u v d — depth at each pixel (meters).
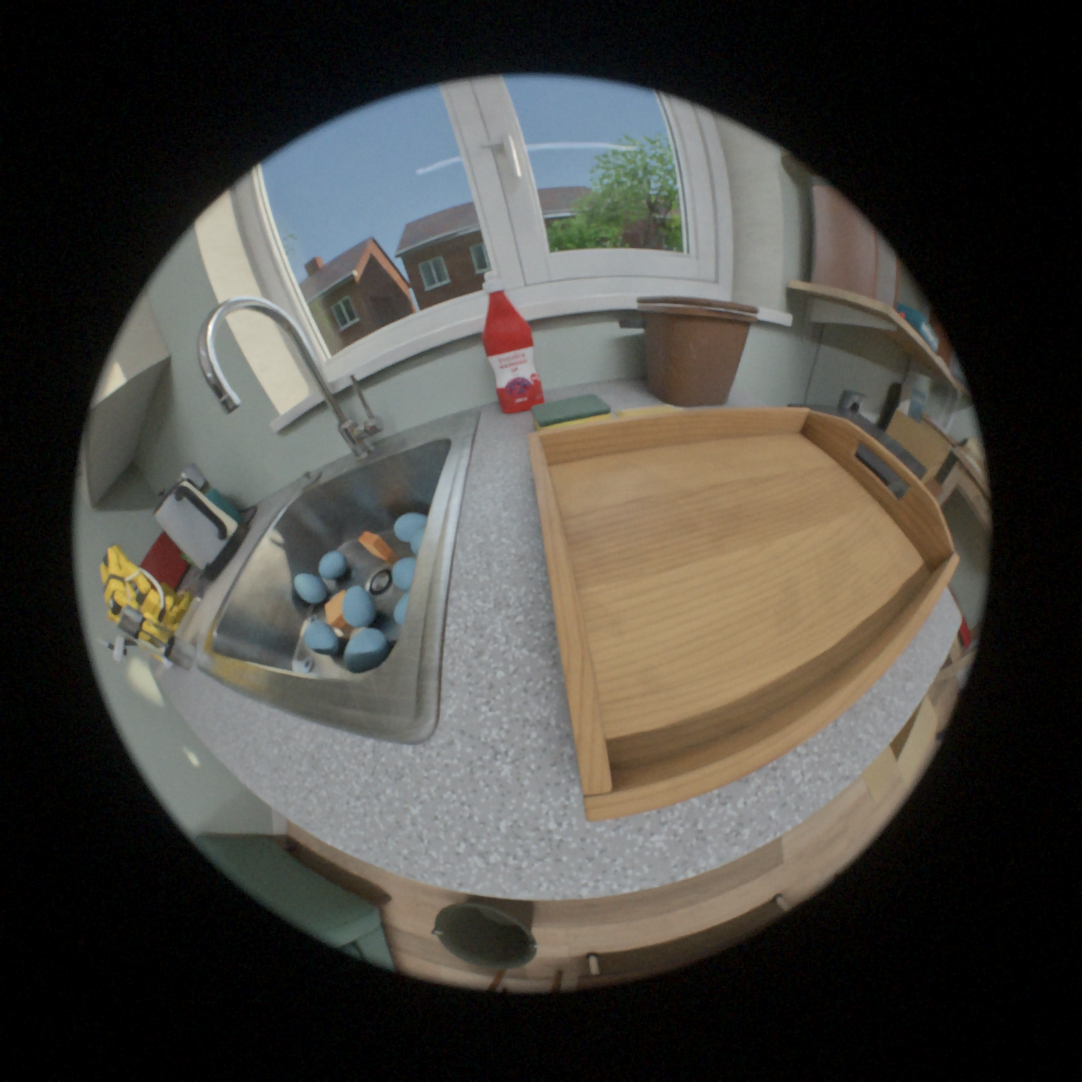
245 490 0.488
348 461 0.440
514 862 0.060
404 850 0.063
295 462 0.472
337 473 0.412
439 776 0.096
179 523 0.218
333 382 0.345
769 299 0.273
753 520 0.153
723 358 0.241
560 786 0.087
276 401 0.356
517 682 0.128
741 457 0.202
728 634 0.110
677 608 0.128
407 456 0.400
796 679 0.079
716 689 0.094
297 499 0.415
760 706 0.079
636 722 0.095
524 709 0.117
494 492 0.249
